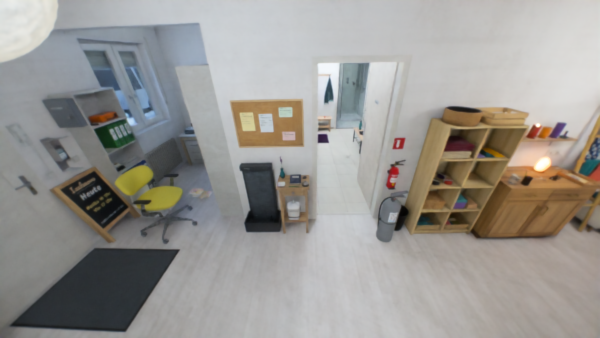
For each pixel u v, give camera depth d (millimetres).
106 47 2941
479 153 2127
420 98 2086
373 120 2831
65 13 1720
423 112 2161
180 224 2915
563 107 2120
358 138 5255
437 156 2080
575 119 2186
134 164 2953
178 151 4288
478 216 2476
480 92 2050
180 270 2274
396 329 1739
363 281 2123
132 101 3391
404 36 1807
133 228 2860
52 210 2175
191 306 1937
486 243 2505
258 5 1698
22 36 445
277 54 1887
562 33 1778
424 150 2312
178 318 1846
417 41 1826
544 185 2107
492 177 2260
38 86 2090
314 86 2018
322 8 1707
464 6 1690
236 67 1945
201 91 2123
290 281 2141
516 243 2491
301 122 2213
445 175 2393
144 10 1714
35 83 2065
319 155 4857
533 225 2385
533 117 2179
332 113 6349
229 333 1739
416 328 1740
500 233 2457
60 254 2238
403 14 1724
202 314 1874
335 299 1971
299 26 1774
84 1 1678
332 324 1785
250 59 1909
